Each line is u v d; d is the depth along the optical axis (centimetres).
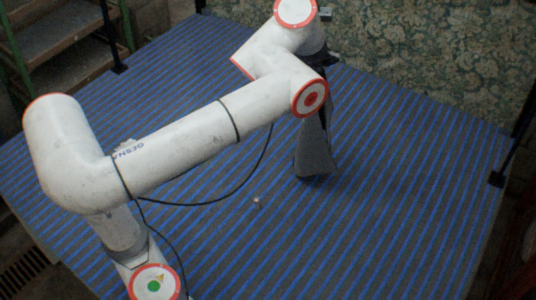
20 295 167.3
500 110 148.3
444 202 126.7
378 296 103.7
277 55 76.2
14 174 134.8
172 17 360.3
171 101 165.4
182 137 63.9
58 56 249.0
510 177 207.6
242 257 114.5
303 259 113.8
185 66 182.6
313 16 77.6
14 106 237.0
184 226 122.3
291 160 142.4
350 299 103.6
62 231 118.6
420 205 126.5
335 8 170.7
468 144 145.5
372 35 167.0
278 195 131.3
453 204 125.9
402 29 157.3
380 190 131.8
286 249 116.4
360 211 125.9
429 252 113.2
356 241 117.8
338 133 151.7
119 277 108.1
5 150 143.4
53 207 125.3
